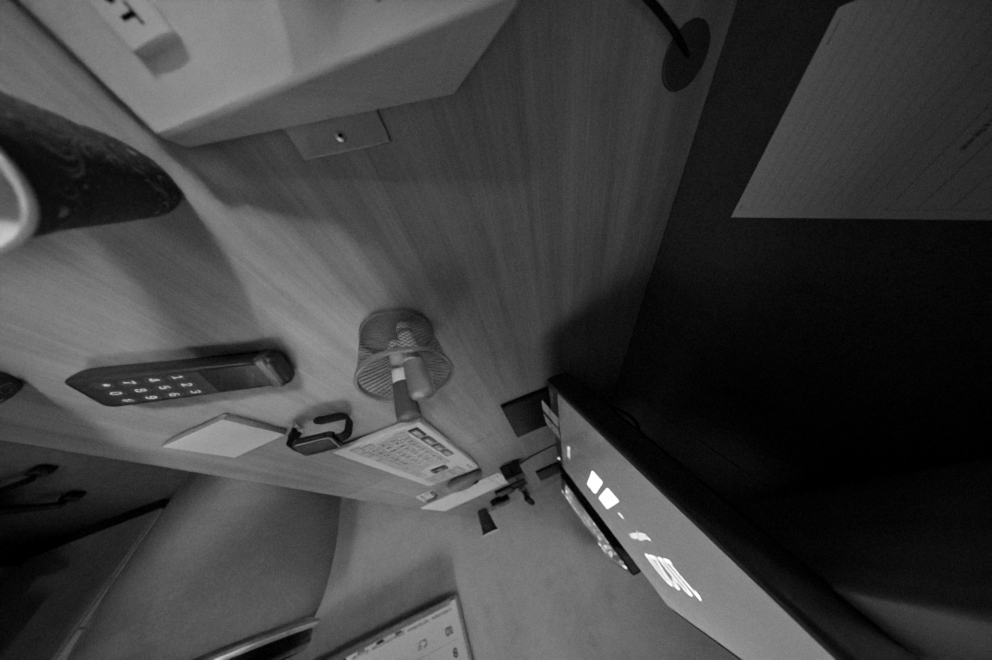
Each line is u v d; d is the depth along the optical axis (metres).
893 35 0.135
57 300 0.158
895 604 0.109
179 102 0.105
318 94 0.112
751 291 0.258
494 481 0.853
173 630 0.475
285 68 0.096
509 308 0.302
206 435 0.265
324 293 0.213
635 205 0.261
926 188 0.150
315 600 0.638
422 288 0.242
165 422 0.247
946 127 0.136
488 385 0.409
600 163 0.217
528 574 1.039
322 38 0.090
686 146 0.234
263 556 0.601
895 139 0.150
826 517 0.218
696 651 0.799
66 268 0.150
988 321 0.156
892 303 0.184
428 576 1.104
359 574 1.166
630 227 0.279
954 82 0.129
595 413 0.257
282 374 0.228
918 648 0.111
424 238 0.210
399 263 0.217
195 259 0.167
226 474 0.335
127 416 0.229
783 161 0.192
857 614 0.126
